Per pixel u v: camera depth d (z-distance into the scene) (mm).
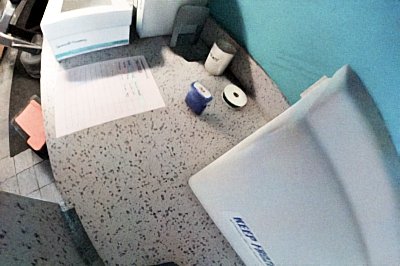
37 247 84
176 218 279
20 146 790
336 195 75
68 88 303
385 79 185
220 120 423
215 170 199
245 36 457
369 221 55
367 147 52
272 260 170
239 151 157
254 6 374
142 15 391
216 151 376
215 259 262
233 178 166
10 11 436
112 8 306
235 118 447
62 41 285
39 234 100
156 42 482
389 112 198
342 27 221
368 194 55
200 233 280
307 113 77
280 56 395
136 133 325
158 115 363
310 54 320
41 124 556
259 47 436
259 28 403
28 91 969
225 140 400
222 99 461
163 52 469
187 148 353
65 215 200
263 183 130
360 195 59
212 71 487
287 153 97
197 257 255
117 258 207
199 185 261
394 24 118
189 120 388
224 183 187
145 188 284
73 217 208
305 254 112
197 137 375
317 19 260
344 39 231
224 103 458
